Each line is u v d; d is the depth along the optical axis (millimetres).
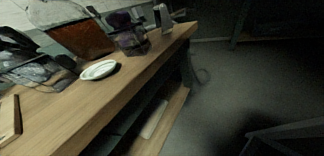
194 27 435
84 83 226
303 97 727
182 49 466
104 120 155
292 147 544
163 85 995
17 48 190
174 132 767
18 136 139
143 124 665
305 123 266
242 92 888
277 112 695
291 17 1164
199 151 635
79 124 129
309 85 785
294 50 1141
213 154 606
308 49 1097
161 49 272
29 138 132
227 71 1153
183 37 353
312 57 995
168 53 284
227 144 626
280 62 1052
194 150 646
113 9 651
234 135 654
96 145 191
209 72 1221
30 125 154
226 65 1243
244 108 774
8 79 181
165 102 769
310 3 1095
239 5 1347
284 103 729
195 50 1806
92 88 197
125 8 721
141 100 283
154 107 755
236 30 1238
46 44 443
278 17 1210
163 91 926
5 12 346
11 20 359
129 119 257
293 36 1084
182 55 485
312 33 1039
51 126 140
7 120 168
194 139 695
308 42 1188
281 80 882
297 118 639
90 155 185
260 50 1306
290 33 1146
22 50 200
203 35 1921
